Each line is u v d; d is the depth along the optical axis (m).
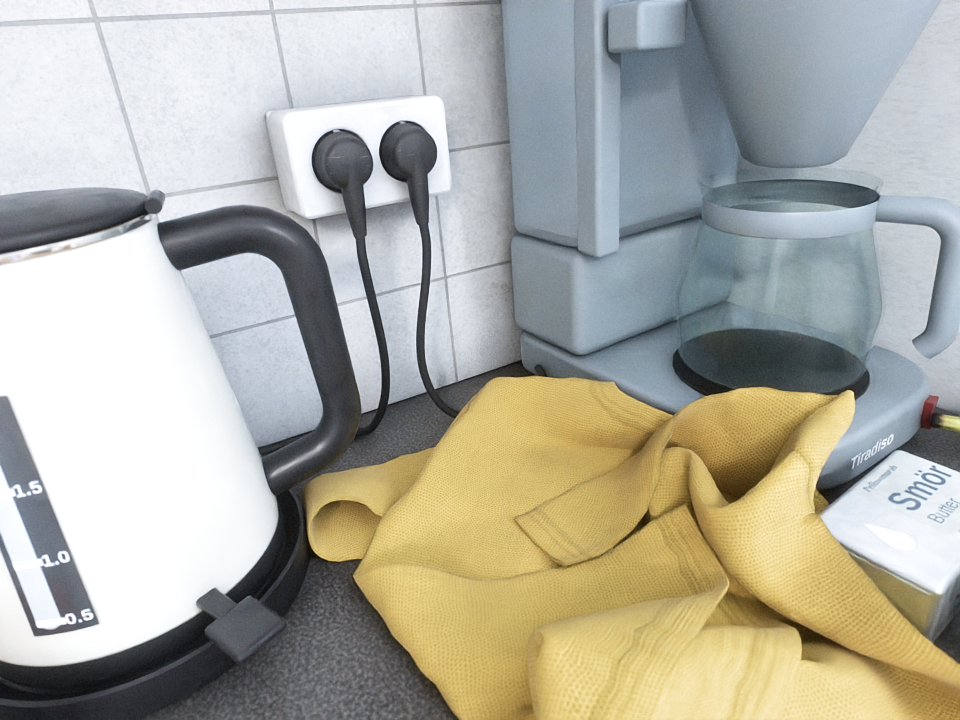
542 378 0.485
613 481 0.406
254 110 0.413
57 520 0.260
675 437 0.405
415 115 0.422
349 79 0.437
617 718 0.220
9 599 0.269
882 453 0.403
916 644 0.250
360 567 0.359
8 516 0.255
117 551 0.274
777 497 0.302
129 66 0.372
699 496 0.328
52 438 0.252
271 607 0.328
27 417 0.247
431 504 0.391
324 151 0.390
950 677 0.244
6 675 0.291
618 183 0.427
